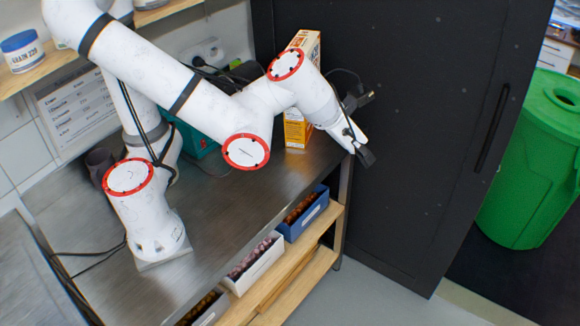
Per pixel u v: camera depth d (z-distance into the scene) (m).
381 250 1.610
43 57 0.644
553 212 1.489
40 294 0.721
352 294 1.658
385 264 1.638
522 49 0.750
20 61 0.596
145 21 0.783
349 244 1.738
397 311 1.568
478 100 0.924
